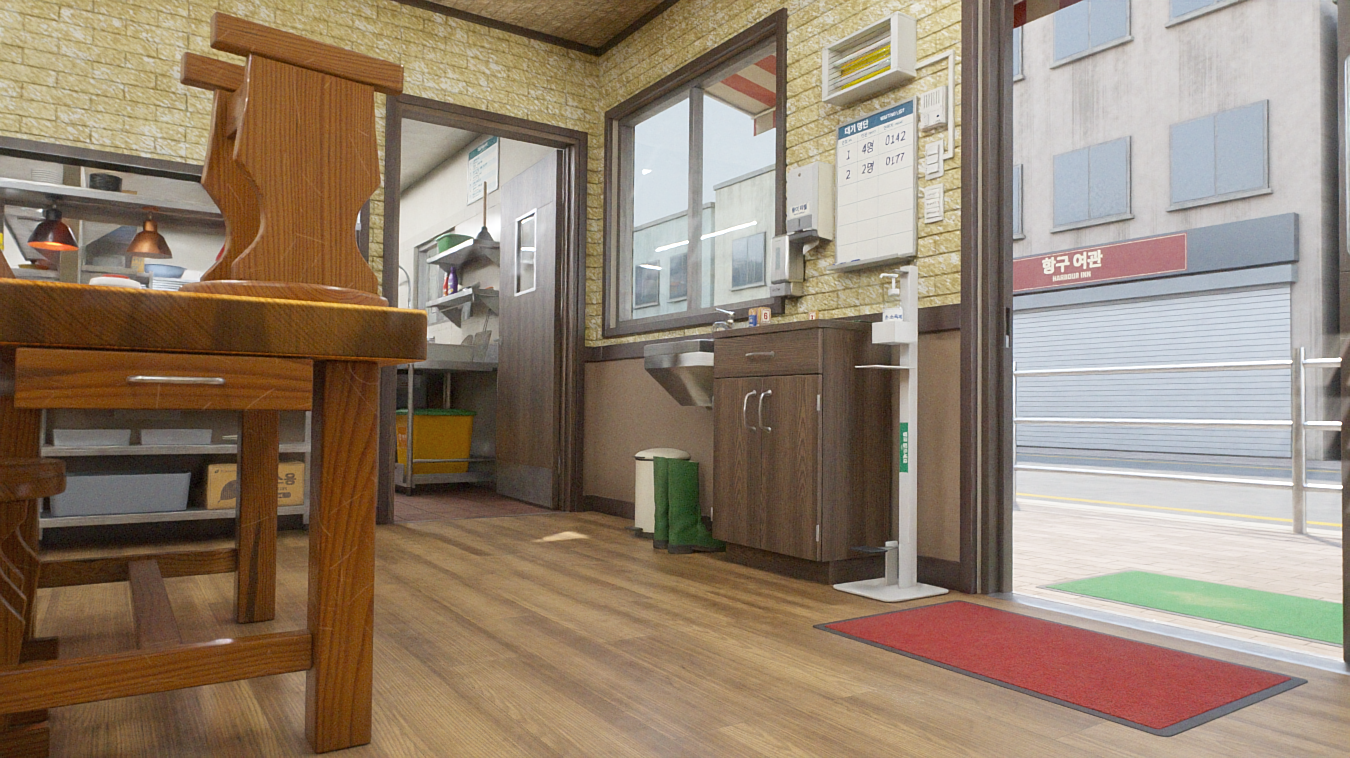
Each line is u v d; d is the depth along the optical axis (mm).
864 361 2849
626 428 4445
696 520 3359
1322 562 3295
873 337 2707
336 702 1382
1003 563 2655
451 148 6631
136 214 3733
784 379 2872
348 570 1395
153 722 1498
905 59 2859
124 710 1555
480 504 4975
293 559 3114
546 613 2331
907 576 2674
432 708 1583
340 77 1428
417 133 6278
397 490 5765
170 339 1200
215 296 1232
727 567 3050
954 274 2743
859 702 1642
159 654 1269
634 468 4368
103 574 2039
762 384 2969
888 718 1557
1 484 1290
